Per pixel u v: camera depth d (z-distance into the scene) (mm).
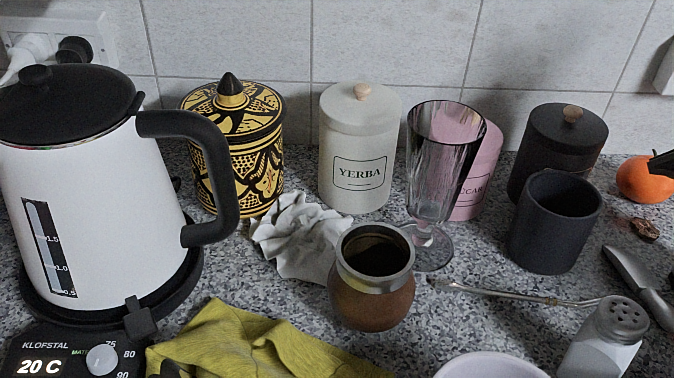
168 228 533
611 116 758
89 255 484
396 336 553
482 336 557
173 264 553
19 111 432
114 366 494
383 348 542
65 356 503
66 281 498
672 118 761
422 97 736
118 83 472
